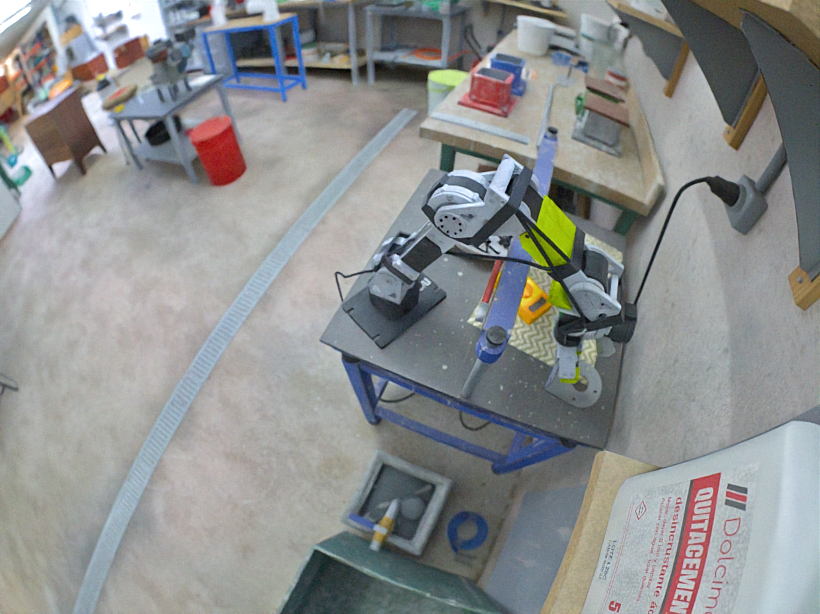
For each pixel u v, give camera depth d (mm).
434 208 429
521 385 625
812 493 71
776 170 274
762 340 284
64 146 2079
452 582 796
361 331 685
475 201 397
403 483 1171
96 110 3642
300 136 2401
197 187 2115
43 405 1200
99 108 3665
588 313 429
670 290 608
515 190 361
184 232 1874
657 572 153
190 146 2092
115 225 1956
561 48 1508
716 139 477
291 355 1458
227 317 1554
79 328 1489
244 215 1932
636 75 1161
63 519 888
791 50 84
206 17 2578
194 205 2009
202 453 1201
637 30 645
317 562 745
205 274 1695
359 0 2236
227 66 3161
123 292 1632
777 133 270
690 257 548
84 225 1992
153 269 1721
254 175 2148
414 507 1090
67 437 1134
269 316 1561
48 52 3826
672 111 731
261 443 1246
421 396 1370
